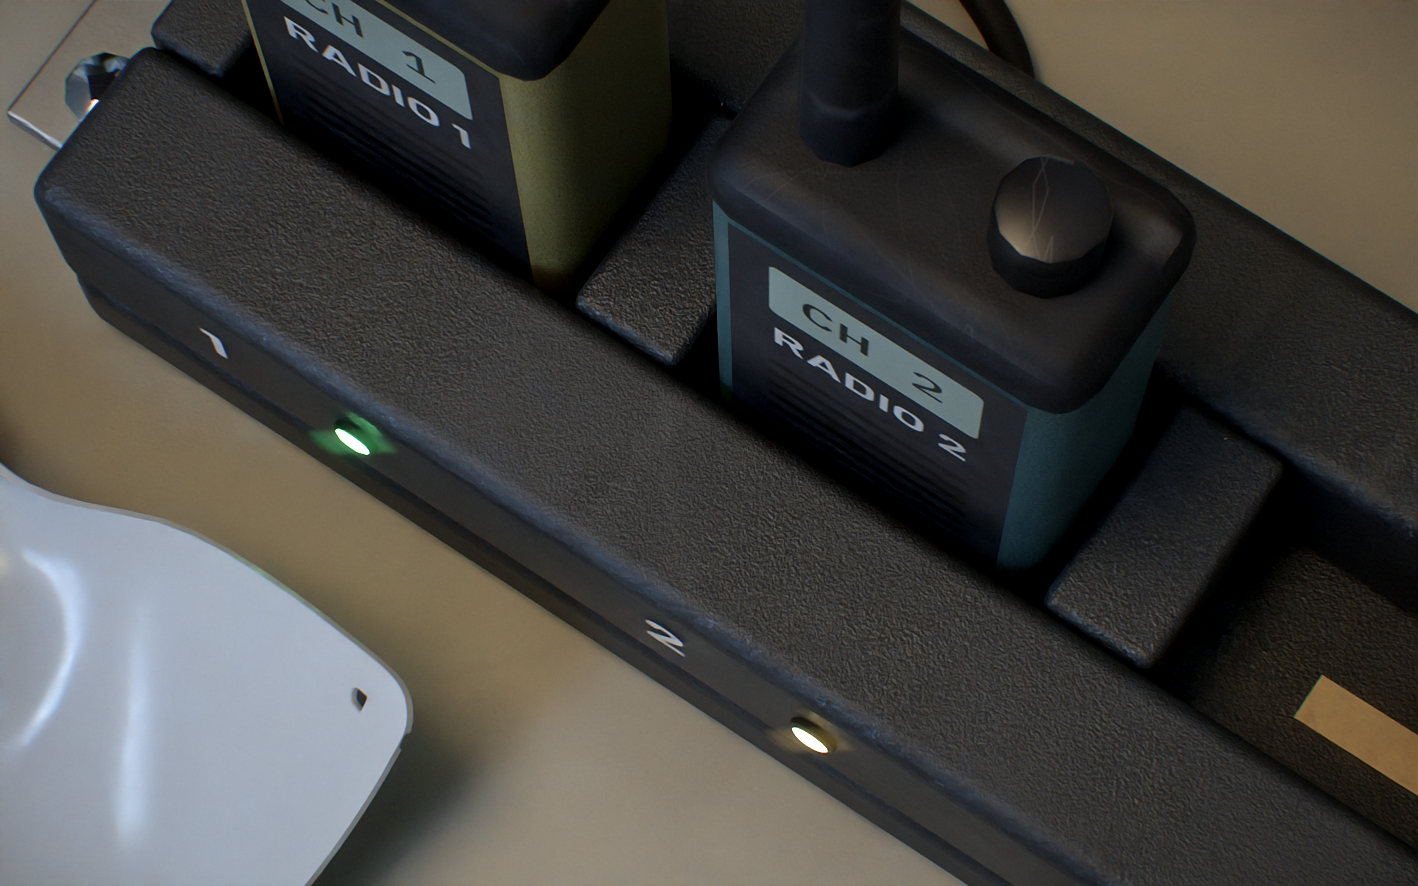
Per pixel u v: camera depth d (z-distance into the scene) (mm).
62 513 629
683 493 595
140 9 676
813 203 521
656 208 608
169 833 627
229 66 616
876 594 591
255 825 617
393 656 648
